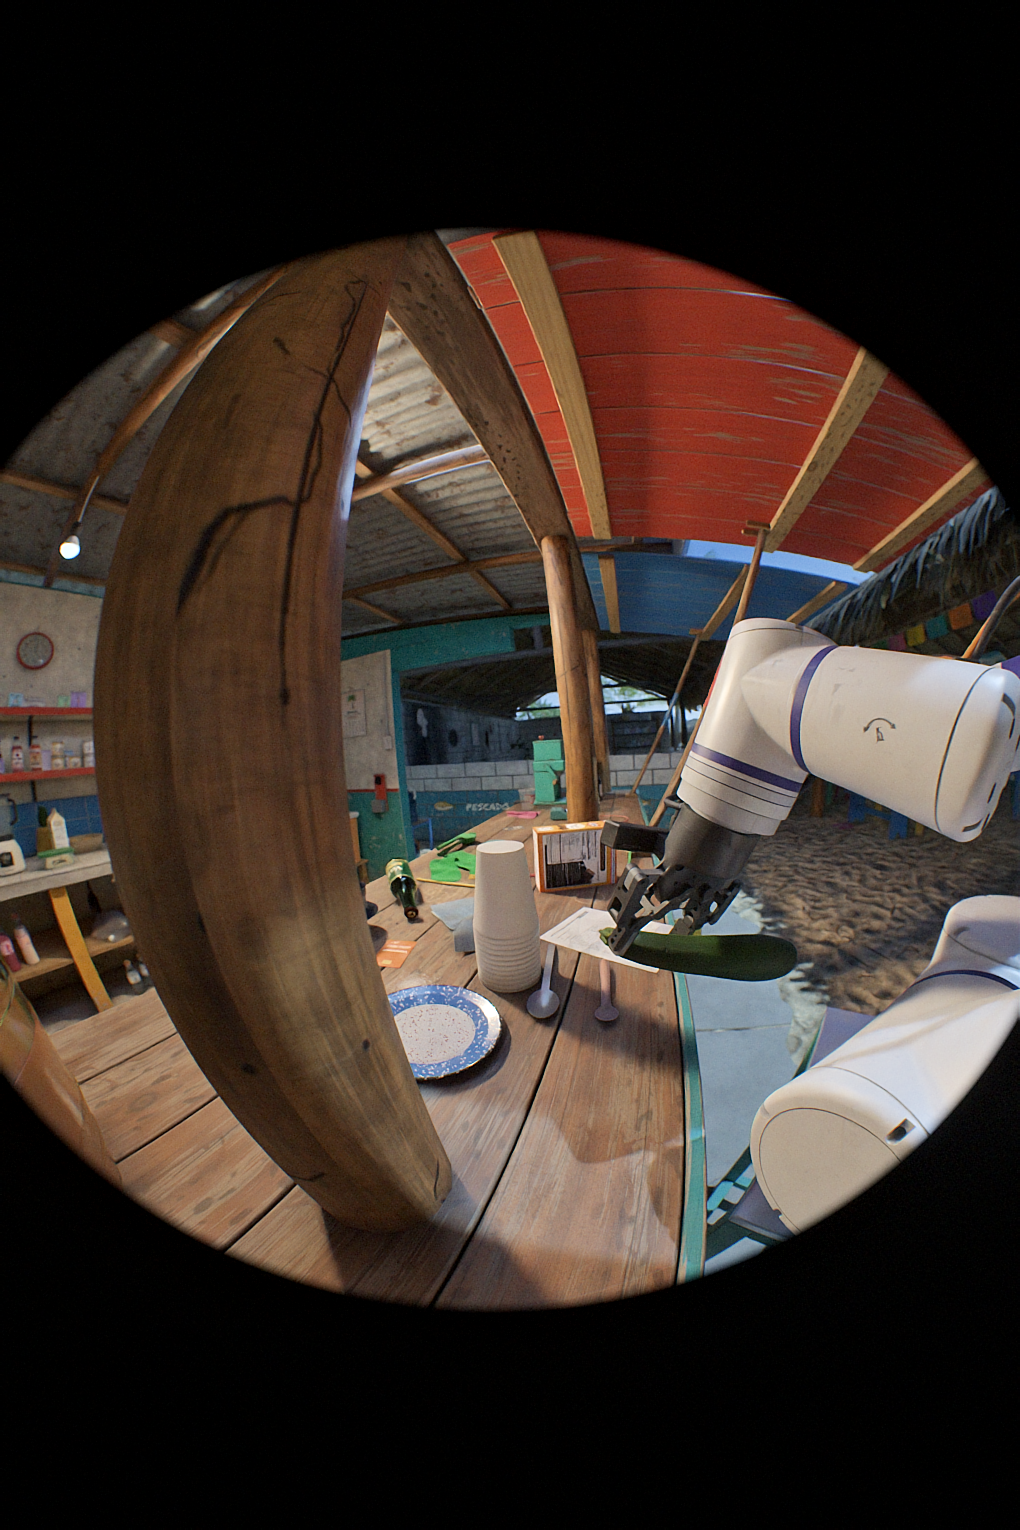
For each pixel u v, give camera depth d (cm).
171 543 7.1
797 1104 9.8
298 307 6.1
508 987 42.0
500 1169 16.1
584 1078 25.8
